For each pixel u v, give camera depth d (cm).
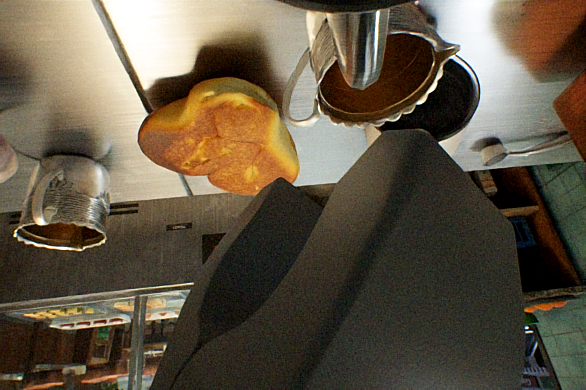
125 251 151.1
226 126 29.8
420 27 20.6
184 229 156.5
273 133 30.7
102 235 39.8
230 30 27.2
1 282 143.6
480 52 32.3
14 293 141.9
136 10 24.9
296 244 15.6
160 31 26.6
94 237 40.5
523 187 196.9
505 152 46.7
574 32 31.5
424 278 8.8
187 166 35.3
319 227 9.9
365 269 7.8
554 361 194.4
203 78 31.1
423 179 9.6
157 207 160.8
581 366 177.3
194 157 33.8
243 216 15.6
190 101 28.3
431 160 10.2
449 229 9.8
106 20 25.5
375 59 11.5
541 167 191.4
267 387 7.7
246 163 34.1
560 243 176.9
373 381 8.1
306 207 16.9
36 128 34.1
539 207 186.7
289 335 8.1
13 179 41.0
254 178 36.4
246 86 28.3
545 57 33.8
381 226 8.4
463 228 10.4
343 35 14.7
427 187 9.6
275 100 34.6
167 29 26.5
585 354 174.4
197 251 152.2
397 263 8.3
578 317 176.5
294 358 7.6
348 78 13.1
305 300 8.4
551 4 28.6
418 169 9.6
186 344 11.6
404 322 8.4
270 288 14.6
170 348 12.3
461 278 9.7
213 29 27.0
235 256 13.9
